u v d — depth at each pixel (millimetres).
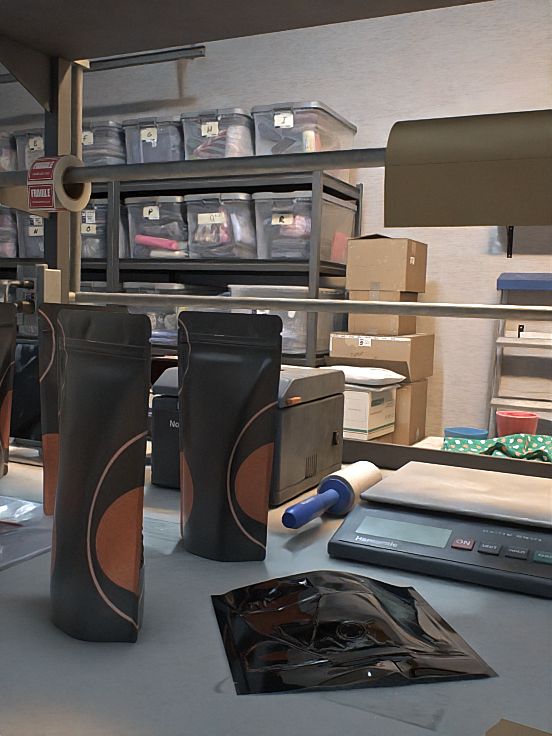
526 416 1943
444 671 518
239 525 733
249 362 731
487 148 856
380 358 3524
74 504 566
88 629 556
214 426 745
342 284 4242
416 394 3545
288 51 4296
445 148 878
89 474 556
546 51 3686
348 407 3234
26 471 1090
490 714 477
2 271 5399
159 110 4713
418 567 718
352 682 501
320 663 526
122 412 540
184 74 4614
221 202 3717
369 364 3457
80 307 886
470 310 1153
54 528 589
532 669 539
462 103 3882
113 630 556
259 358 727
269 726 454
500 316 1136
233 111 3643
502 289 3724
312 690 498
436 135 887
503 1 3760
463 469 975
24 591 648
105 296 1467
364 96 4113
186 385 781
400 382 3476
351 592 626
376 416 3268
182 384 794
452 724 464
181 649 551
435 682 514
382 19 4040
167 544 786
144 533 820
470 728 460
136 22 1216
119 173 1146
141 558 565
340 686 504
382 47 4050
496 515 765
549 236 3735
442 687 508
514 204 850
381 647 541
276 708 475
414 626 592
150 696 484
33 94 1372
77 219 1491
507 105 3783
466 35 3850
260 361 725
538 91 3714
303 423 990
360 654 533
